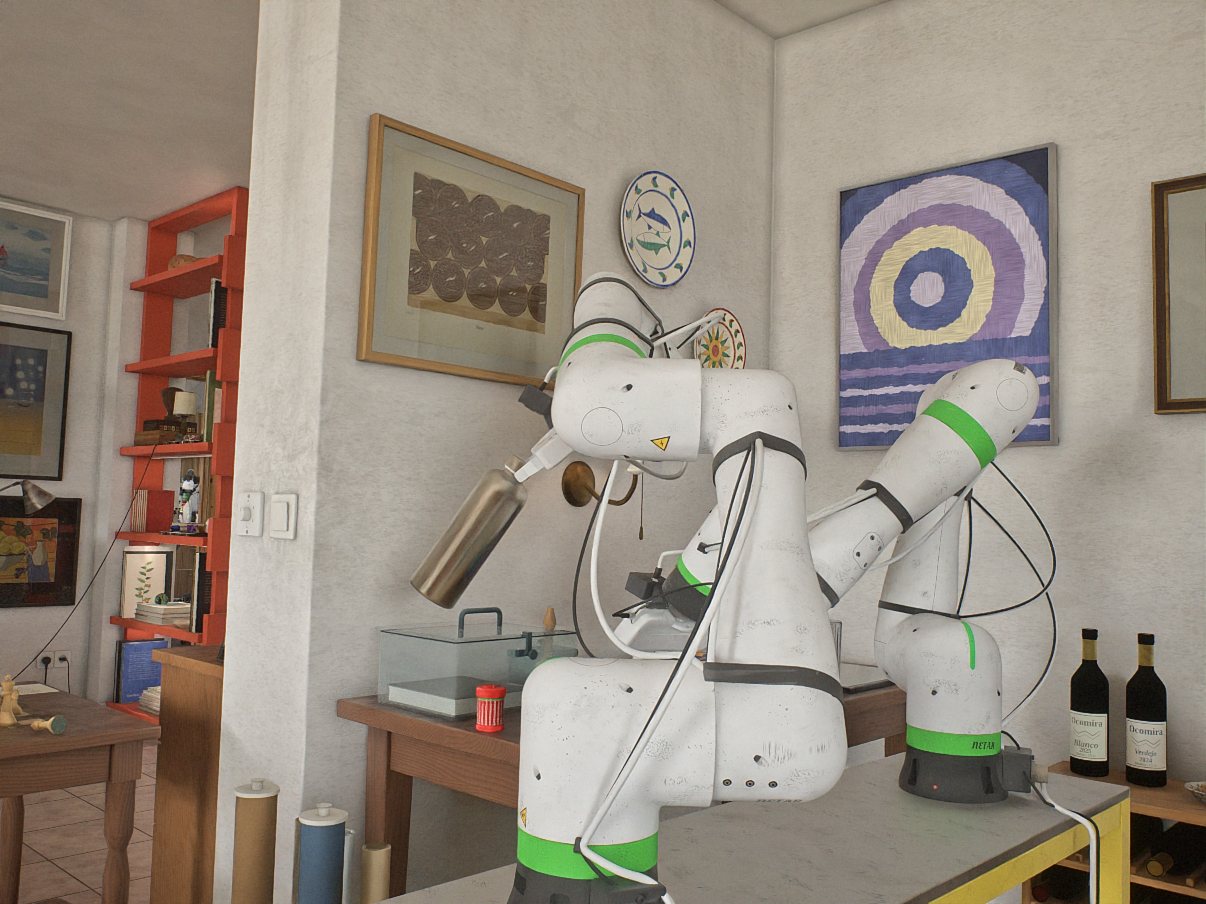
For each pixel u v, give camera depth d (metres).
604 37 2.432
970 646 1.496
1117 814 1.554
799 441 1.193
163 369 5.384
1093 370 2.316
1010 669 2.396
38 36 3.426
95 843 3.387
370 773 1.820
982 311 2.473
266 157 2.043
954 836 1.311
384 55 1.970
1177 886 1.888
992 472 2.457
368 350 1.892
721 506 1.156
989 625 2.436
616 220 2.447
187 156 4.571
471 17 2.132
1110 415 2.285
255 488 1.982
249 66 3.623
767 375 1.229
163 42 3.451
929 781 1.498
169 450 5.097
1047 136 2.421
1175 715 2.155
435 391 2.041
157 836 2.216
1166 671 2.173
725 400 1.206
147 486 5.562
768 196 2.924
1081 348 2.337
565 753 0.940
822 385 2.788
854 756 2.649
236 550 2.016
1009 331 2.426
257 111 2.082
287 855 1.821
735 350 2.753
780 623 1.008
